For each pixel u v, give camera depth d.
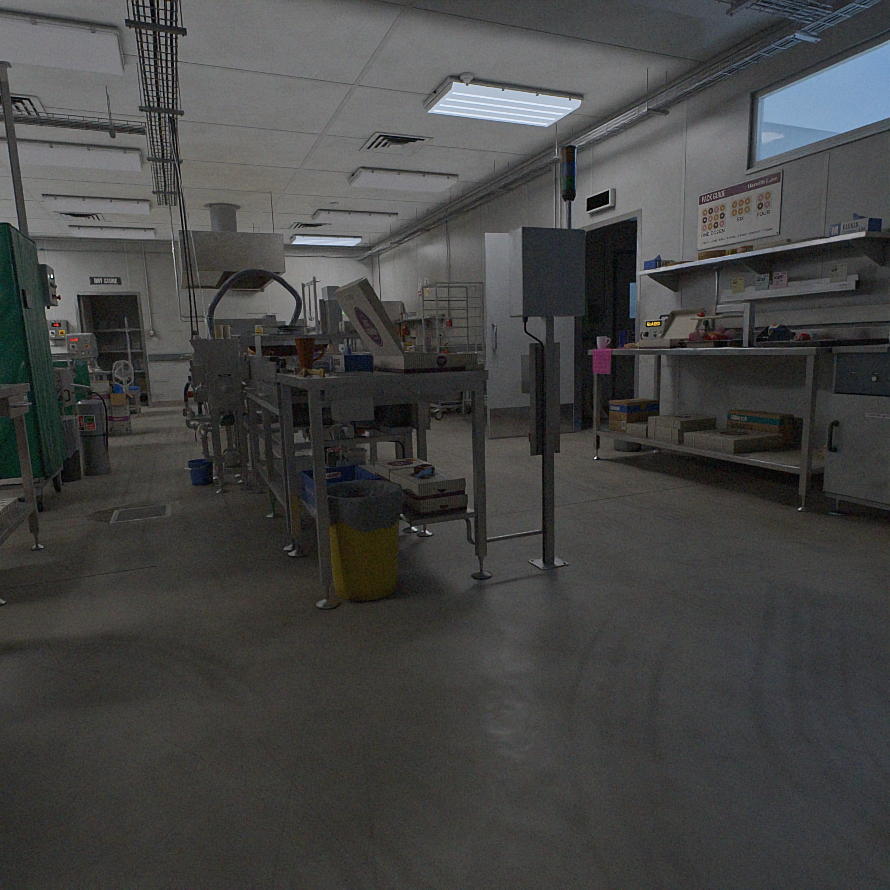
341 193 8.222
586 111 5.565
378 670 1.894
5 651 2.096
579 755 1.476
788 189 4.165
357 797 1.362
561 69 4.690
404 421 3.285
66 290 10.789
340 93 5.001
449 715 1.652
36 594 2.593
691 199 4.935
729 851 1.187
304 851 1.220
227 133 5.831
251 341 4.490
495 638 2.076
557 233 2.493
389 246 10.907
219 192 7.969
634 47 4.375
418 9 3.785
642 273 5.053
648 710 1.646
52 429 4.286
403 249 11.047
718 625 2.118
